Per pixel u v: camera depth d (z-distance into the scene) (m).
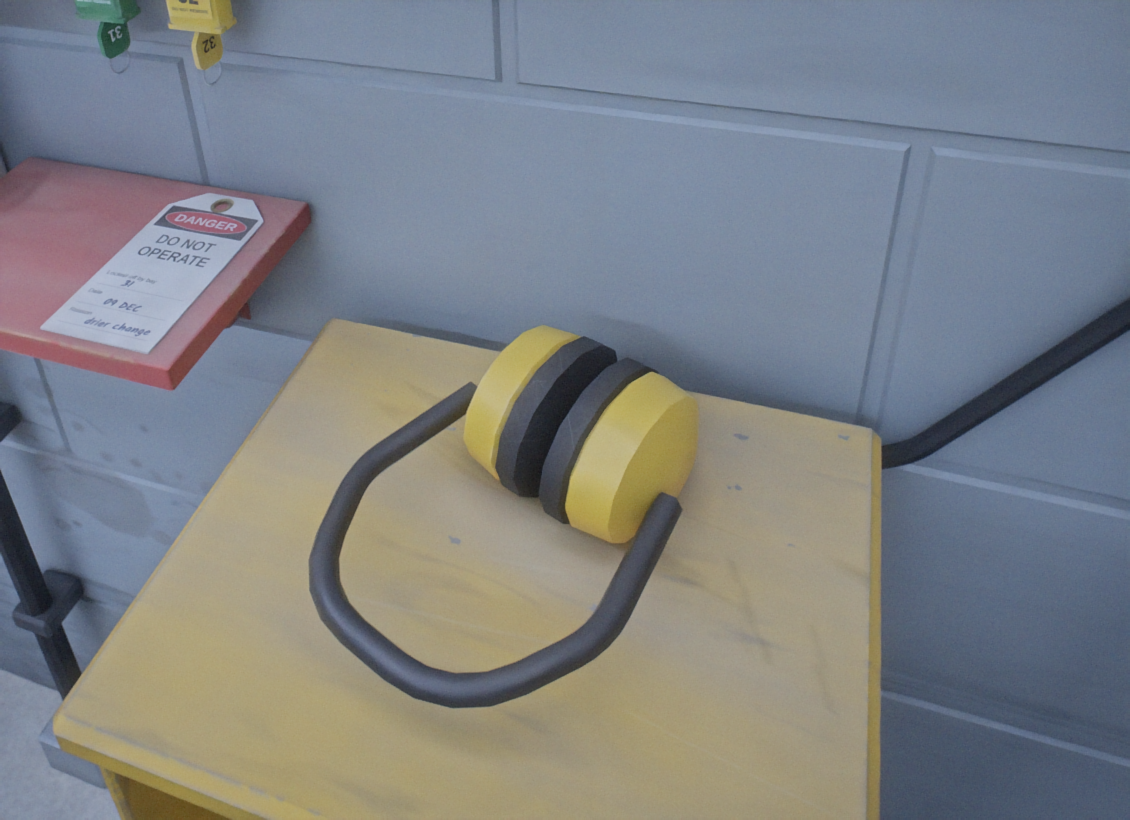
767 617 0.486
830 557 0.512
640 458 0.490
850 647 0.471
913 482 0.628
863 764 0.426
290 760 0.443
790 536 0.524
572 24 0.558
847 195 0.550
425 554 0.529
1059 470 0.587
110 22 0.640
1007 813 0.744
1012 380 0.549
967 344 0.569
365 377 0.645
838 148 0.539
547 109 0.591
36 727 1.202
